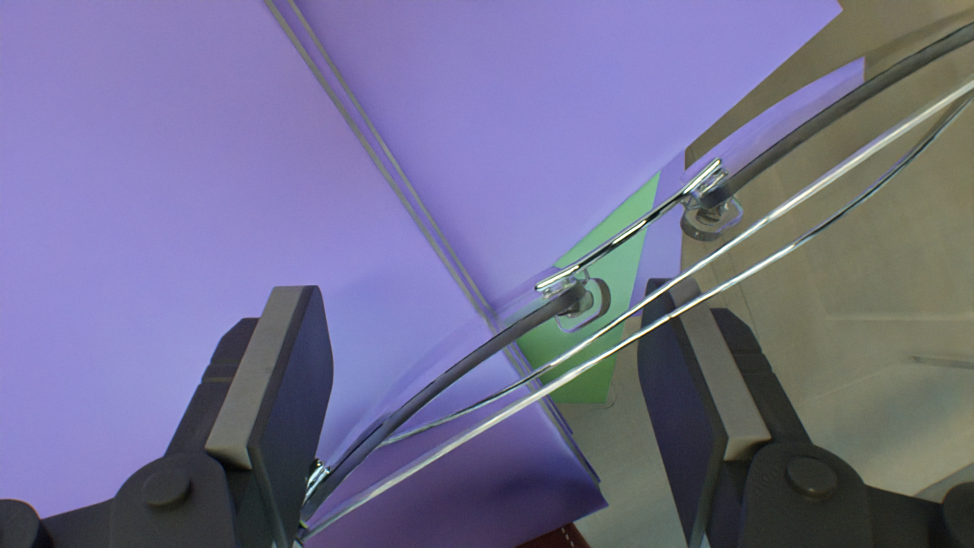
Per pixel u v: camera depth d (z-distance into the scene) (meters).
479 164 0.154
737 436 0.082
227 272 0.141
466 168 0.154
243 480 0.083
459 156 0.152
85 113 0.123
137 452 0.163
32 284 0.139
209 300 0.144
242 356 0.102
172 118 0.125
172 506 0.073
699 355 0.094
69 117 0.123
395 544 0.187
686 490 0.094
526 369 0.180
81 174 0.128
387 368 0.157
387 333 0.152
